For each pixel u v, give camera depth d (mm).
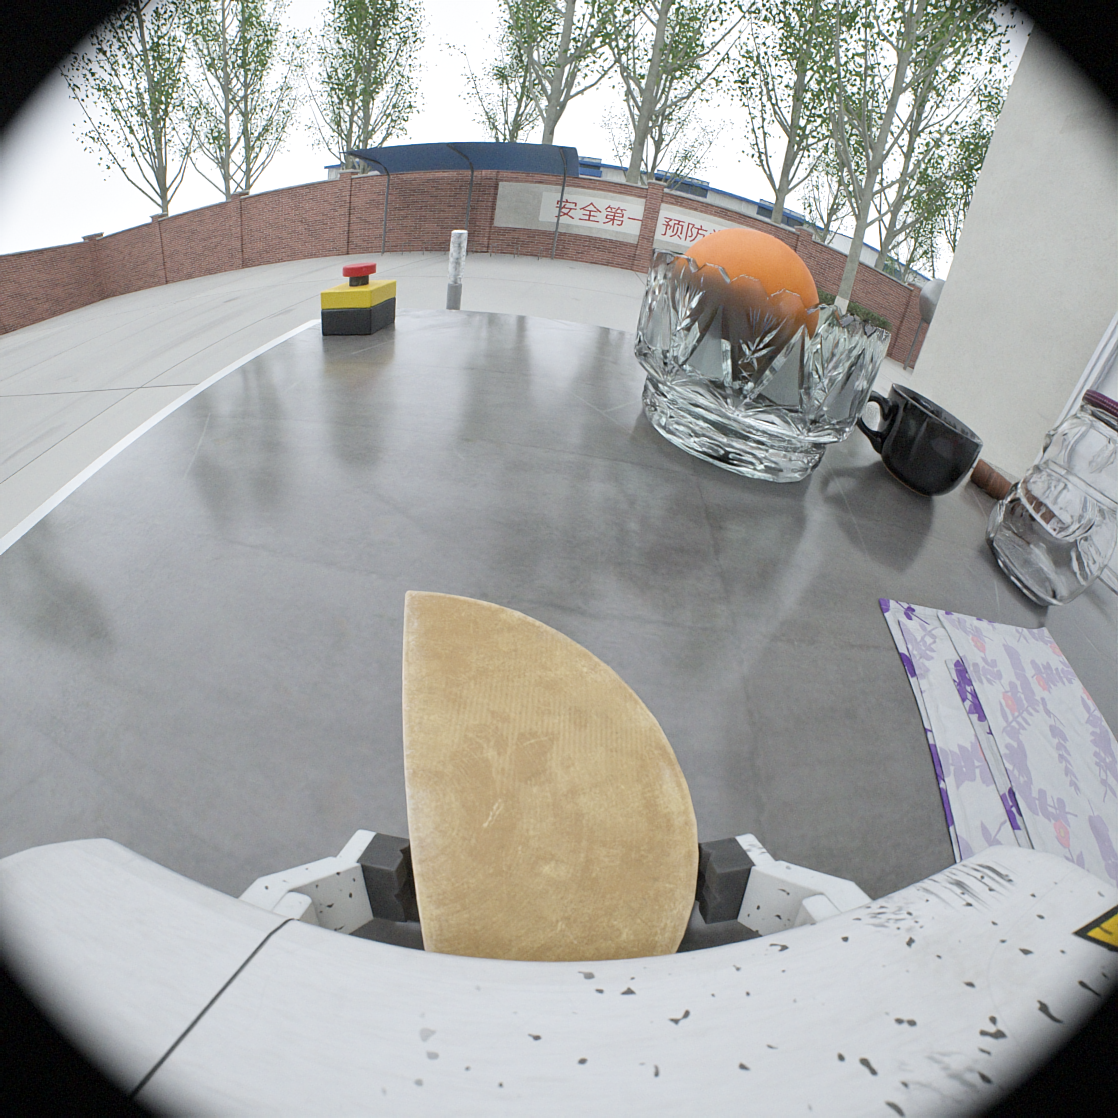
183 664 121
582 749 103
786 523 247
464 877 74
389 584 171
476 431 273
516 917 70
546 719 108
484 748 99
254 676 127
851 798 121
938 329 904
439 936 63
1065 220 406
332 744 117
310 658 139
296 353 370
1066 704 149
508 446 263
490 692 111
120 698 101
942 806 114
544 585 184
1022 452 639
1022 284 561
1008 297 614
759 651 171
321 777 108
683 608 185
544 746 102
